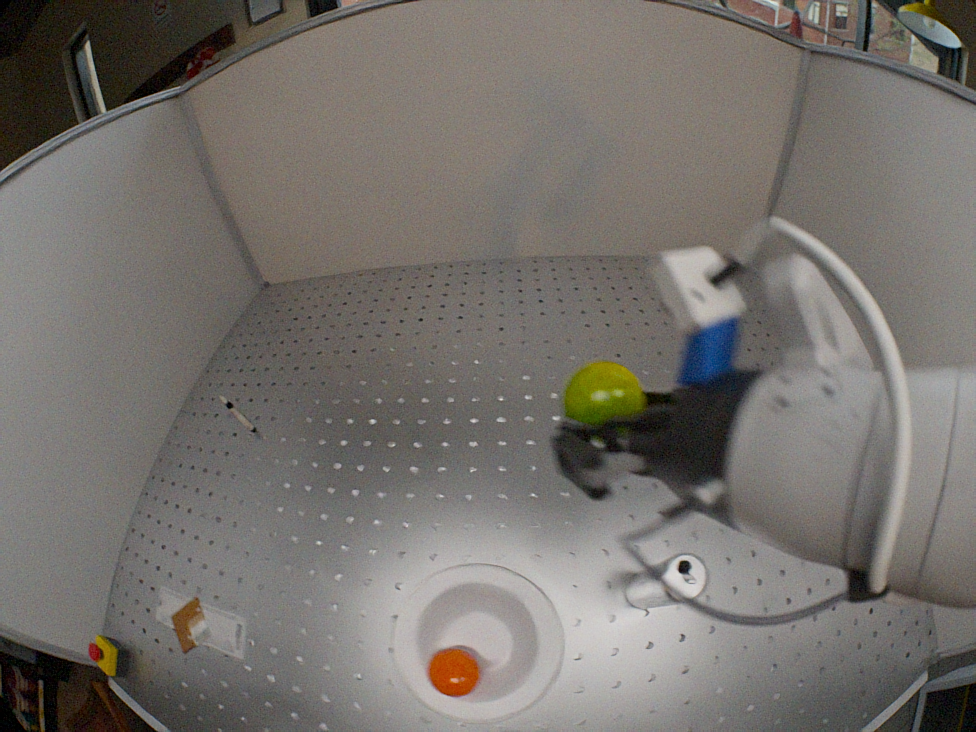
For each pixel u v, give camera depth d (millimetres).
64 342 311
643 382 646
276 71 543
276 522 476
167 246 601
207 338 779
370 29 510
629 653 325
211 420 635
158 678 214
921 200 272
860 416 59
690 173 767
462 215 897
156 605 318
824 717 148
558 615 376
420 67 595
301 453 576
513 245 969
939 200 225
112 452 420
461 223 915
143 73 624
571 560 431
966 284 202
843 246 537
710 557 399
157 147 487
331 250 962
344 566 432
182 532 441
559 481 521
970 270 187
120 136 358
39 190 184
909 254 339
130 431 484
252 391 694
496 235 944
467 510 496
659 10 459
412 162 777
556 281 903
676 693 269
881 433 50
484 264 997
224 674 269
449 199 860
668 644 323
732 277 125
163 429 591
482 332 778
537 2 480
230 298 878
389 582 417
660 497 481
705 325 128
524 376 682
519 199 861
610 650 340
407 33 529
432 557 453
